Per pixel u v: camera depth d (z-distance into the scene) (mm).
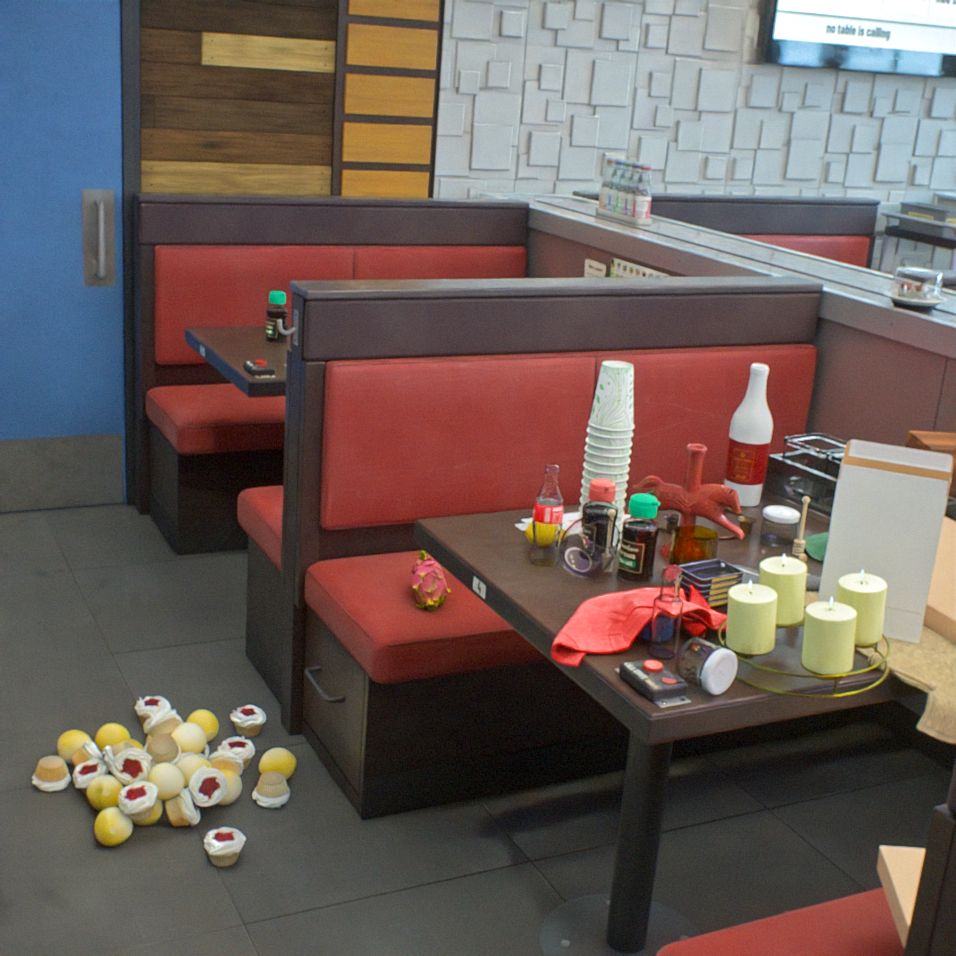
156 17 4129
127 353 4416
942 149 6053
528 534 2356
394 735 2803
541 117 5160
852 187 5921
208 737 3067
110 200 4240
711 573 2164
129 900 2522
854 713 3473
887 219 5942
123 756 2792
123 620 3702
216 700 3299
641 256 4129
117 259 4309
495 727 2912
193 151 4307
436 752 2865
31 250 4186
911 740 3320
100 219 4188
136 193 4183
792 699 1898
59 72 4057
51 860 2624
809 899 2678
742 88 5517
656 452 3278
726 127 5535
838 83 5707
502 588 2180
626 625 1996
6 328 4229
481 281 3050
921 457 2021
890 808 3034
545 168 5246
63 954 2363
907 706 3256
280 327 2853
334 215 4435
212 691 3343
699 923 2578
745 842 2859
